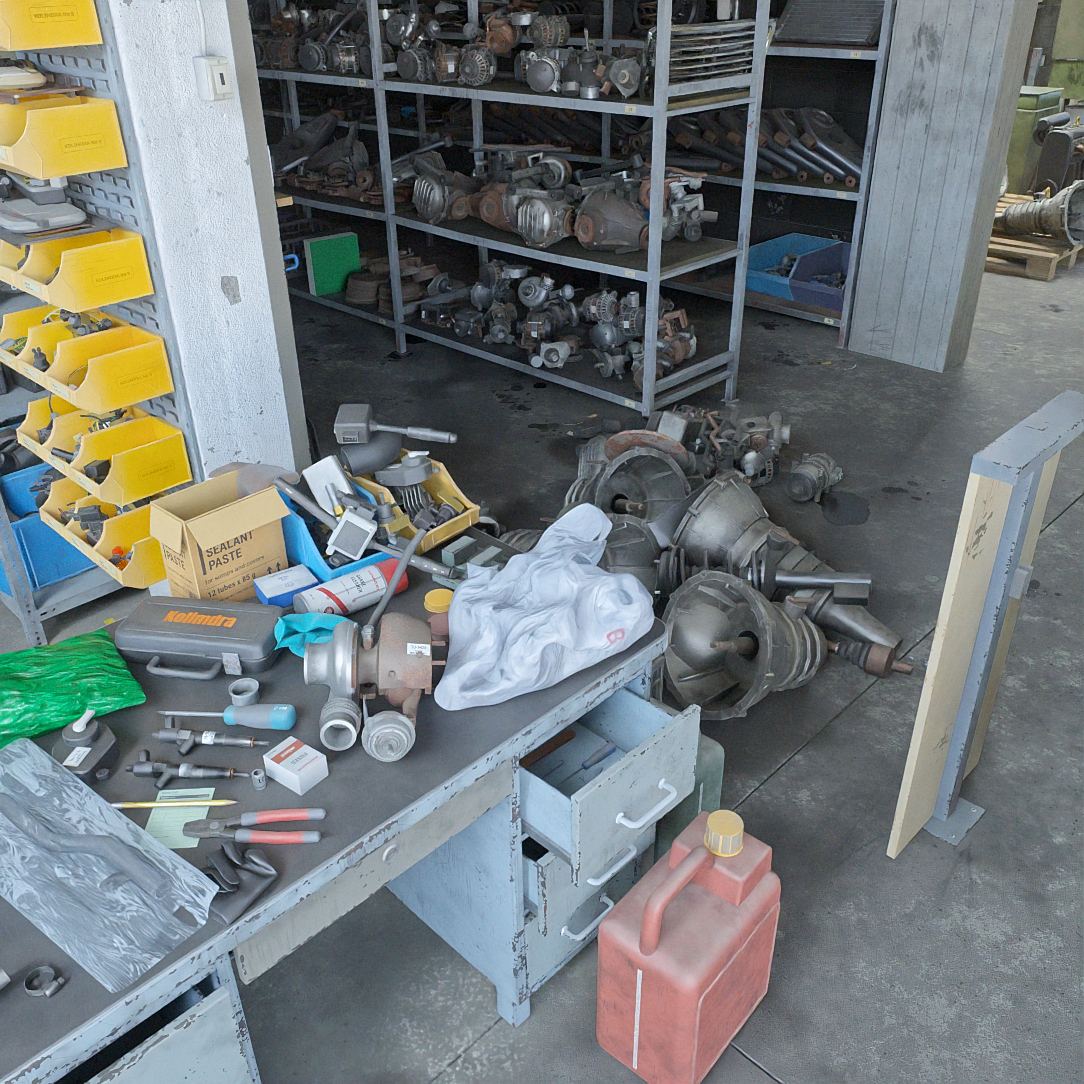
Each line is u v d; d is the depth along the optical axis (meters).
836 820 2.304
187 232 2.042
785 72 5.474
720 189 6.026
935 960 1.979
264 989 1.949
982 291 5.897
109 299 1.994
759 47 3.784
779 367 4.860
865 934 2.035
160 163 1.955
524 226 4.145
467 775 1.395
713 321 5.495
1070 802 2.341
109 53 1.843
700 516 2.946
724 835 1.695
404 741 1.345
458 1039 1.851
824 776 2.429
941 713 2.068
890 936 2.029
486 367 4.930
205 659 1.577
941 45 4.233
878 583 3.172
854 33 4.659
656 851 2.021
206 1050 1.199
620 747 1.798
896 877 2.159
